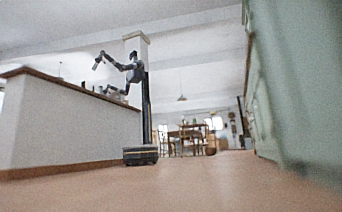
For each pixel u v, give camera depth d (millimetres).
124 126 2990
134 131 3257
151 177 1110
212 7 3902
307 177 758
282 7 588
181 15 4071
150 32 4120
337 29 330
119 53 5529
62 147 1884
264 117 1344
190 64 5898
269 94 1106
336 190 531
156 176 1142
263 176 878
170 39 5006
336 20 334
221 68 7022
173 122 13640
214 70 7159
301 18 468
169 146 5428
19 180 1455
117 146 2736
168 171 1391
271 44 795
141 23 4235
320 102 443
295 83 588
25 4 3523
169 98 10160
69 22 4063
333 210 388
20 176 1482
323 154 456
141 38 4043
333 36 334
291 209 410
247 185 697
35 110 1687
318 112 462
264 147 1593
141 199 588
